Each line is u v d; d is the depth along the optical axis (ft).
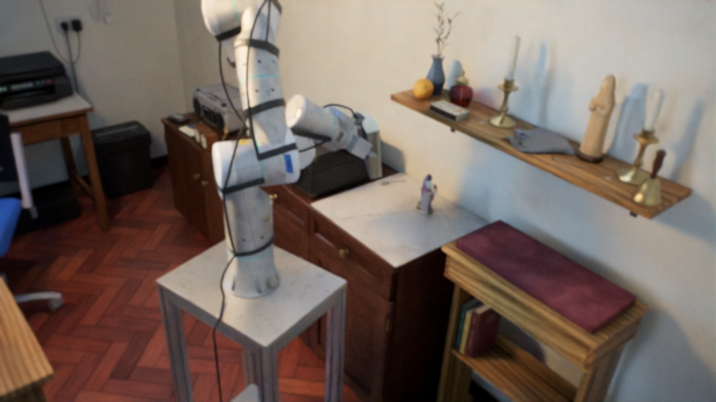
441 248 6.326
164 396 7.740
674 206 5.035
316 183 6.977
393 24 7.069
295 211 7.380
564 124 5.639
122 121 12.205
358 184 7.418
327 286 5.451
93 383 7.874
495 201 6.623
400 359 6.862
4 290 5.707
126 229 11.018
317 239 7.092
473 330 6.471
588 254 5.860
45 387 7.782
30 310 9.030
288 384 8.003
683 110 4.746
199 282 5.420
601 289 5.342
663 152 4.453
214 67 11.234
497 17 5.878
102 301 9.276
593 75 5.261
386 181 7.444
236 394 7.818
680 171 4.908
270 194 7.785
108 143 11.282
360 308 6.836
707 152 4.696
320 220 6.903
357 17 7.547
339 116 5.612
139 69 11.965
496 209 6.646
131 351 8.396
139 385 7.878
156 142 12.882
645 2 4.730
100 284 9.627
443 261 6.538
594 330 4.954
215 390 7.861
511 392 6.265
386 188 7.350
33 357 4.992
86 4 10.840
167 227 11.133
